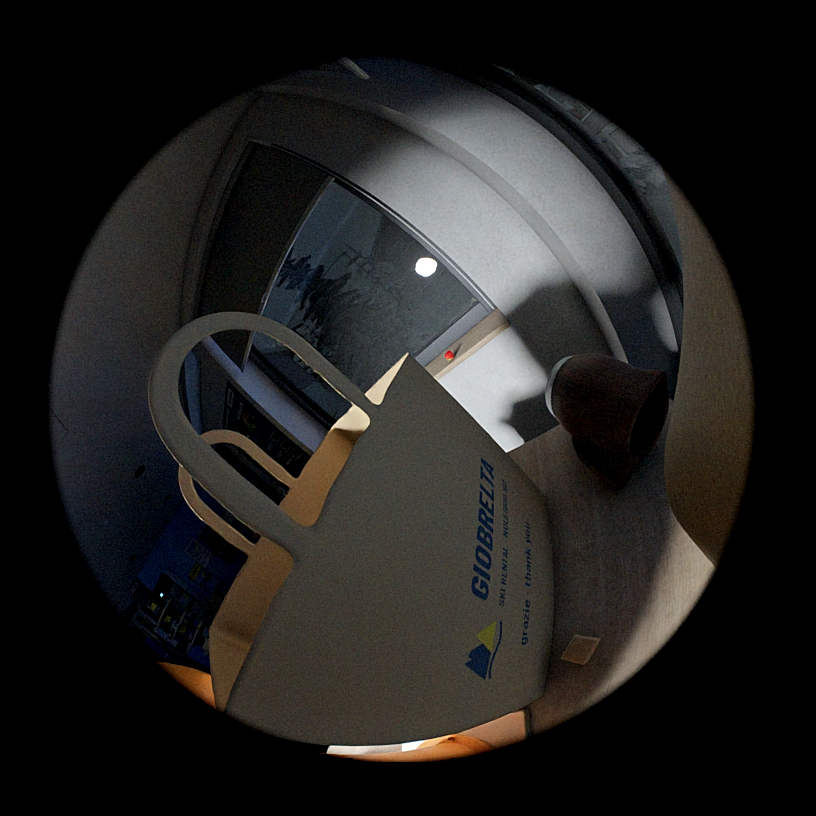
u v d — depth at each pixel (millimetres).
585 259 355
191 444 71
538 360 714
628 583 120
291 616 61
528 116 165
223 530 169
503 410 874
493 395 850
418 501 142
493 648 101
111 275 340
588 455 280
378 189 519
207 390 1509
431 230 573
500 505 206
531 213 374
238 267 867
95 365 483
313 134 387
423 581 110
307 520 240
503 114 185
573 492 277
